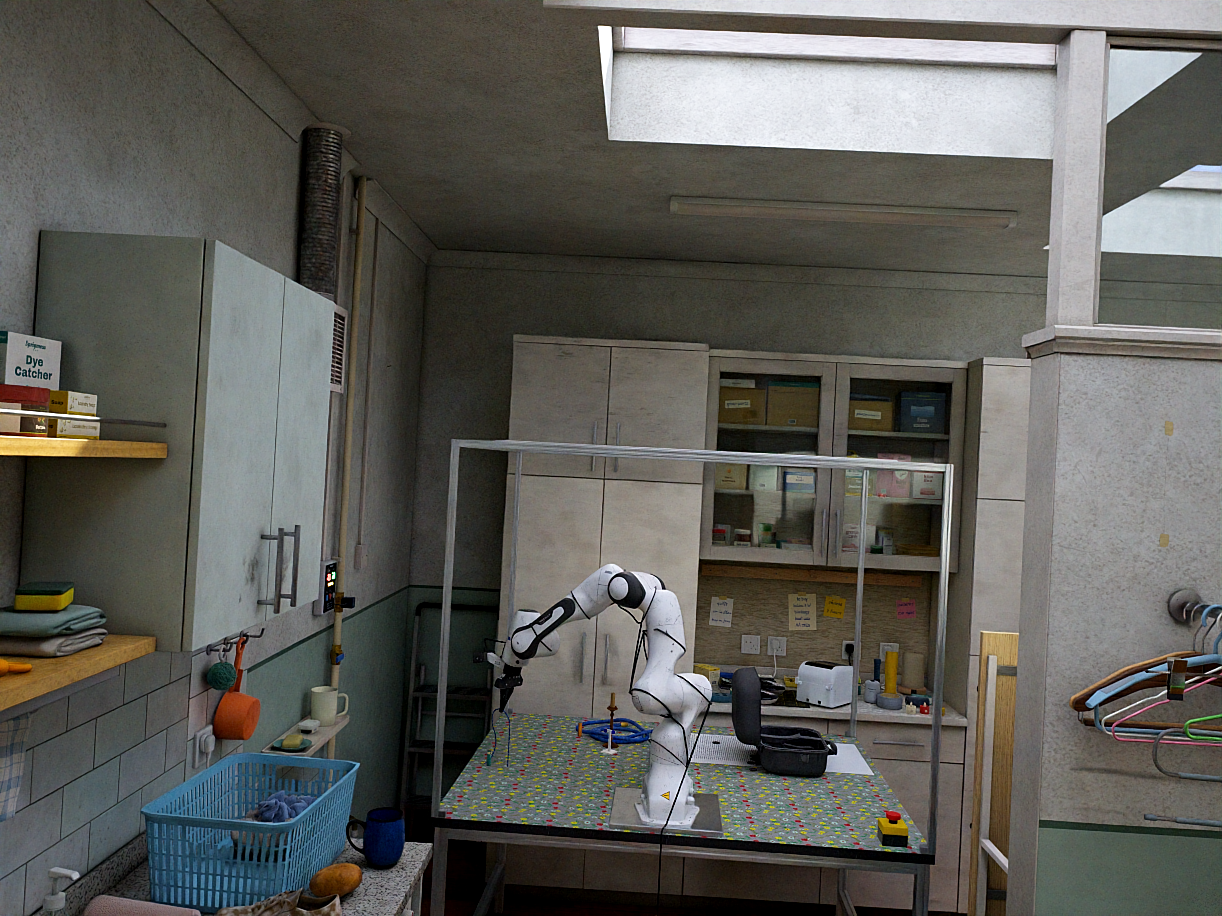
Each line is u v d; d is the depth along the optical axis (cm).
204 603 170.0
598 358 402.5
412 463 454.1
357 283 340.8
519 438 402.9
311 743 291.1
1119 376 181.9
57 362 163.8
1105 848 180.6
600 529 401.4
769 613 453.6
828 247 412.3
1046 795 181.0
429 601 459.3
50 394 150.0
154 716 215.4
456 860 441.3
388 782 439.4
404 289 422.4
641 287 459.1
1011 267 432.3
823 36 285.4
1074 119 185.5
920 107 287.4
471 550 459.2
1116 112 250.9
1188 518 181.1
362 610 382.3
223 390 173.2
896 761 396.8
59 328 167.4
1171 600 180.0
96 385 167.1
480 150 306.0
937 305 455.3
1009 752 221.5
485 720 453.5
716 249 427.1
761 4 186.7
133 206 198.1
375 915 193.1
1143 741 163.4
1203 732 155.4
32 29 163.4
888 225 371.3
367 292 366.8
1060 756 181.1
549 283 460.2
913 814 396.3
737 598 454.1
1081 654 181.3
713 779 321.6
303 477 217.0
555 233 412.7
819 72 288.3
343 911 194.1
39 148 166.9
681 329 458.3
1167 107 243.3
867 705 409.1
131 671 204.4
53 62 169.5
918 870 268.0
